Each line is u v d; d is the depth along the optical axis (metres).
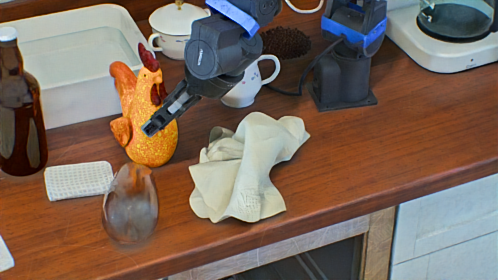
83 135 1.800
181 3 1.934
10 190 1.690
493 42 1.947
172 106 1.596
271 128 1.674
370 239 1.779
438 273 1.906
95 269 1.557
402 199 1.721
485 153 1.771
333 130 1.816
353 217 1.696
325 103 1.866
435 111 1.860
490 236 1.911
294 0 2.143
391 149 1.778
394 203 1.718
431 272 1.896
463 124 1.832
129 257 1.576
